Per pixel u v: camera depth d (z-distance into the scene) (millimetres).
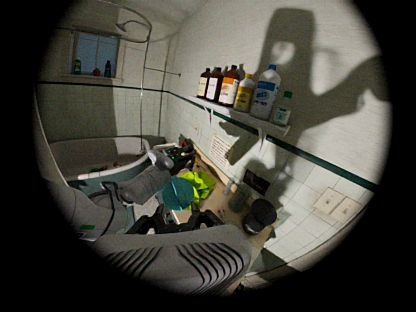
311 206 276
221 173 669
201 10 903
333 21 213
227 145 652
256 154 494
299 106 356
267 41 440
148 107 1481
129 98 1255
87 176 555
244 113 425
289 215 336
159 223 96
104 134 1128
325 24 239
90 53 822
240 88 437
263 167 465
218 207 471
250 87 416
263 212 331
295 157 358
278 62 411
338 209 196
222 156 686
